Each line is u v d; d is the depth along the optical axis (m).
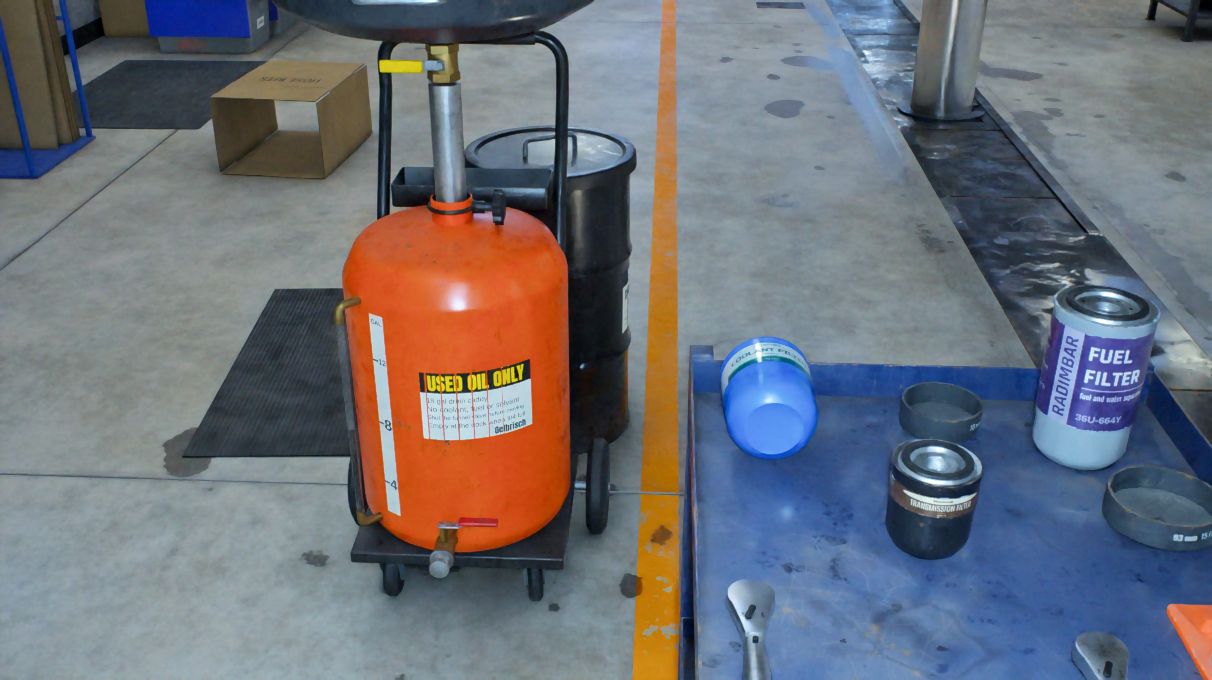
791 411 1.150
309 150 4.837
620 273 2.672
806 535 1.083
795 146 4.893
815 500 1.133
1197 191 4.402
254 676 2.132
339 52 6.367
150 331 3.373
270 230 4.064
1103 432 1.141
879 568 1.040
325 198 4.346
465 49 6.425
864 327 3.390
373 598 2.325
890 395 1.309
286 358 3.214
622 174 2.542
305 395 3.033
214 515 2.574
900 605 0.996
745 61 6.179
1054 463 1.190
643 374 3.141
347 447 2.810
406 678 2.127
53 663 2.162
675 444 2.829
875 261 3.817
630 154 2.598
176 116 5.270
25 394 3.050
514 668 2.149
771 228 4.075
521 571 2.399
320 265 3.794
